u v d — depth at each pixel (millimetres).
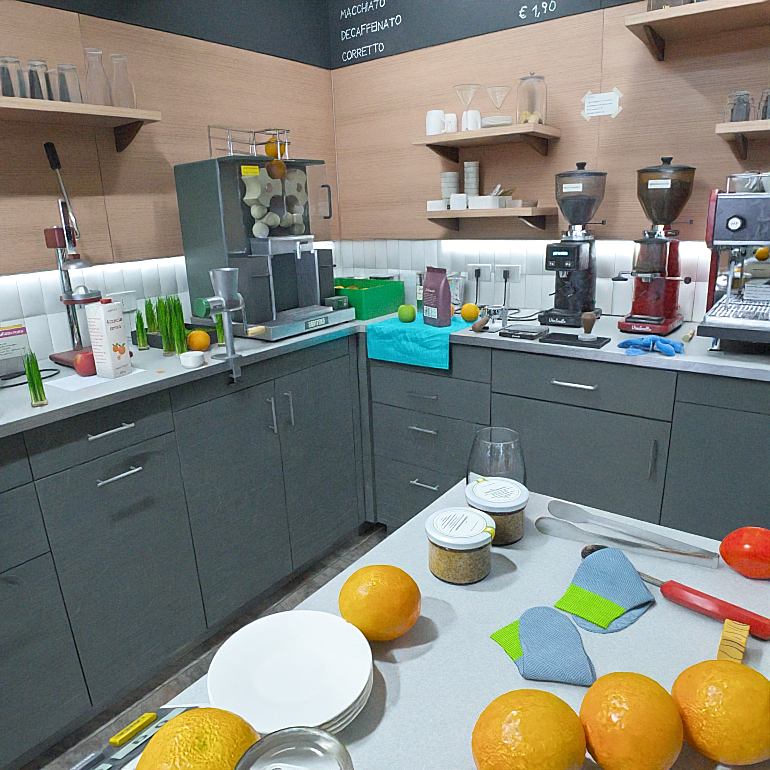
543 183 2304
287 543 2166
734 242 1555
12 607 1382
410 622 573
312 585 2284
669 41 1910
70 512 1473
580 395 1828
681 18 1677
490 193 2234
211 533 1864
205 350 1927
